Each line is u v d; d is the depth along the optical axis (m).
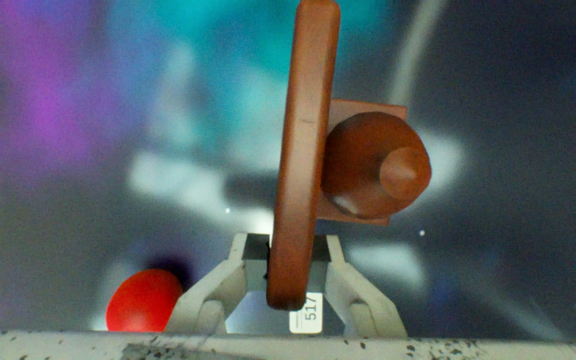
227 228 0.213
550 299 0.220
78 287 0.219
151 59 0.198
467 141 0.205
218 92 0.201
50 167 0.208
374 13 0.194
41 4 0.194
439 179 0.208
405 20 0.194
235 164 0.207
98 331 0.056
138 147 0.206
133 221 0.213
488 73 0.199
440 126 0.203
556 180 0.208
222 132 0.204
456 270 0.217
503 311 0.221
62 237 0.214
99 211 0.212
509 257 0.216
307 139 0.071
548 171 0.207
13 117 0.203
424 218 0.212
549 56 0.197
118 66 0.199
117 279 0.219
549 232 0.213
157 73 0.199
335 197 0.129
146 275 0.192
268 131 0.204
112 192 0.210
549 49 0.196
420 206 0.211
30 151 0.206
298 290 0.076
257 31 0.195
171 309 0.184
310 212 0.074
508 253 0.215
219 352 0.051
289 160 0.072
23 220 0.213
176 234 0.214
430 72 0.199
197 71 0.199
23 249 0.216
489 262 0.216
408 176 0.091
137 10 0.194
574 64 0.198
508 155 0.206
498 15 0.194
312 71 0.069
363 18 0.194
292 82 0.070
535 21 0.194
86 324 0.223
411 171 0.091
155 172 0.208
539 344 0.055
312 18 0.067
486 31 0.195
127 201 0.211
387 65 0.198
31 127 0.204
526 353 0.053
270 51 0.197
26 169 0.208
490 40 0.196
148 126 0.204
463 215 0.211
